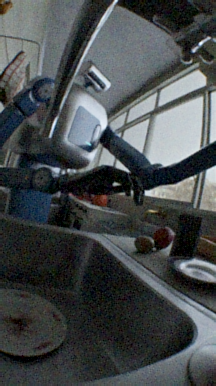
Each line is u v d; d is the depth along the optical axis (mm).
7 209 790
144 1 115
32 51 1268
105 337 243
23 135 723
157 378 57
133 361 163
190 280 251
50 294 364
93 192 525
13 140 758
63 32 1244
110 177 489
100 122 852
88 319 306
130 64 1663
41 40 1305
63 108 667
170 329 151
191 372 56
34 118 752
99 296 318
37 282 376
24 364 129
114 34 1225
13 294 284
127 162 838
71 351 194
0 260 339
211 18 60
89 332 261
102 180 489
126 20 1009
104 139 956
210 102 1092
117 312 249
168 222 1188
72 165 825
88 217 1402
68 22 1093
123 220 1533
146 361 147
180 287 219
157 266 306
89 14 52
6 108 580
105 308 283
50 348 174
